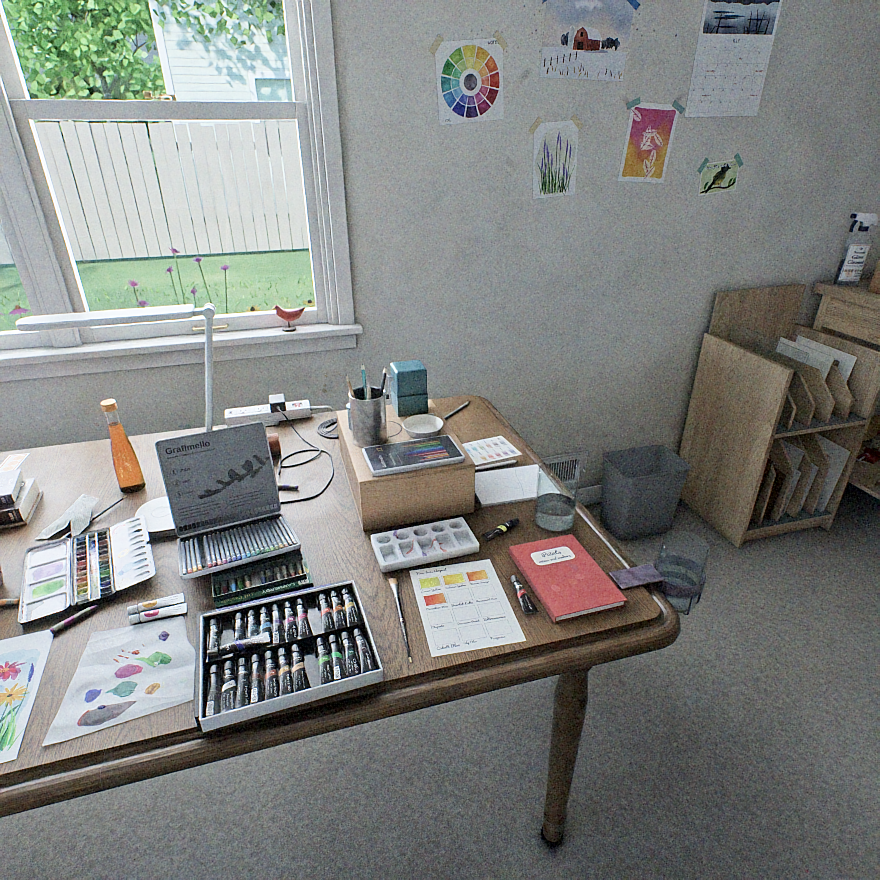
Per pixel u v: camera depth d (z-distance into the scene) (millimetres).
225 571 1013
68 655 925
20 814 1469
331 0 1567
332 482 1361
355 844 1396
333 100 1658
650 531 2403
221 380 1936
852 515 2535
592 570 1064
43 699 855
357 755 1590
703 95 1948
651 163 2003
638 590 1040
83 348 1765
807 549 2337
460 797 1490
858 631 1964
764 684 1782
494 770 1551
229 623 936
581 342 2244
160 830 1430
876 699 1736
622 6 1763
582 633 954
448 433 1309
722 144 2043
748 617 2020
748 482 2243
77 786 758
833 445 2352
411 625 971
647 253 2152
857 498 2647
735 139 2048
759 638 1938
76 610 1005
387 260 1908
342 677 831
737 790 1503
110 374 1834
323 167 1737
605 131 1914
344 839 1406
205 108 1624
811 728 1654
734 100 1984
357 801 1483
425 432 1265
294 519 1235
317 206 1793
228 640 906
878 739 1625
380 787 1514
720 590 2136
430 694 869
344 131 1710
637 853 1376
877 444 2593
